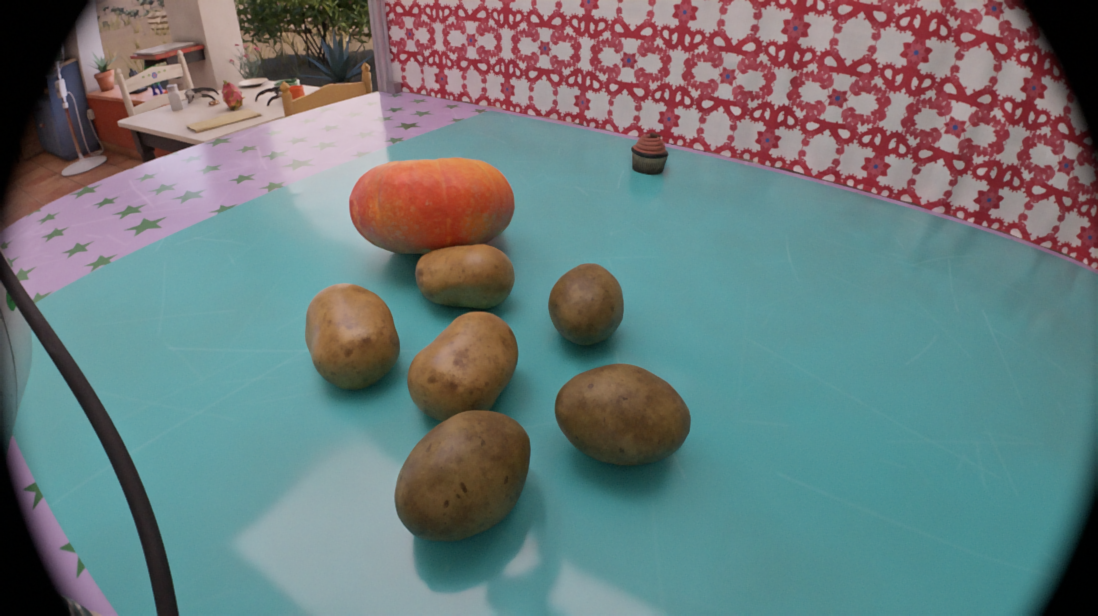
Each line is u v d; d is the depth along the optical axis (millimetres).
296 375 418
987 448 379
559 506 331
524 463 301
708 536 317
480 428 293
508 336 390
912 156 778
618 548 309
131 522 296
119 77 1857
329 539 303
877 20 707
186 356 429
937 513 331
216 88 2518
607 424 315
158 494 315
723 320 509
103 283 517
